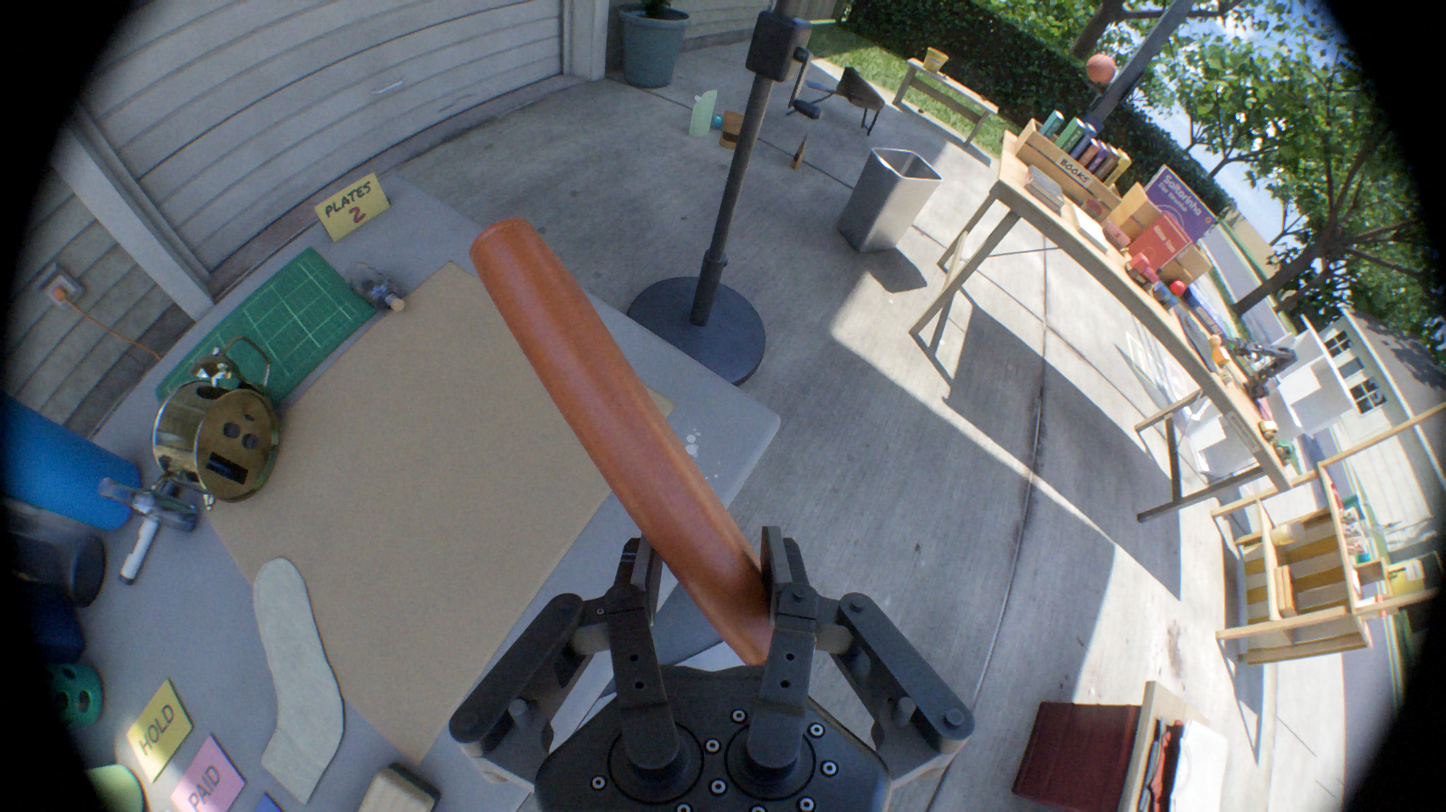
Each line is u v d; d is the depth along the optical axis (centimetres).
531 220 150.8
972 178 271.6
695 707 9.4
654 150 189.4
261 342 34.8
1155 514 144.7
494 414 38.9
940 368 161.2
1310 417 127.3
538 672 10.1
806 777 7.6
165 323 85.3
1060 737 90.0
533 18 170.8
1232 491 196.9
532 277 13.3
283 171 114.7
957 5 360.6
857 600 12.7
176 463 19.9
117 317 64.5
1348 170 190.5
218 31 56.3
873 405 144.4
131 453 24.1
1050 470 152.2
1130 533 149.1
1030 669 111.6
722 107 228.9
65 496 13.8
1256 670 131.4
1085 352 201.8
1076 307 223.5
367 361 37.8
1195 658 126.4
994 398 161.8
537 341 13.5
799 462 128.2
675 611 74.7
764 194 188.8
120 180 51.9
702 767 7.8
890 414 144.4
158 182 67.1
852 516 123.8
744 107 235.2
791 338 149.6
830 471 129.1
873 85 329.7
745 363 133.5
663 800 7.1
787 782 7.5
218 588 23.6
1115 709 79.7
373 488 32.7
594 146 182.4
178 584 21.9
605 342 15.1
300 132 111.3
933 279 188.9
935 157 270.8
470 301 44.0
